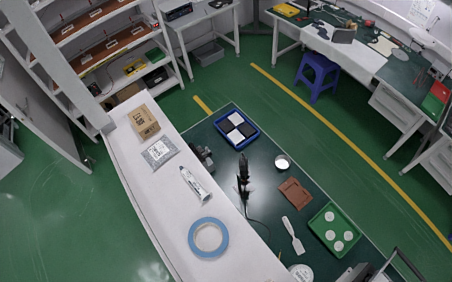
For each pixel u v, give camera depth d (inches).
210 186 25.25
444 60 51.58
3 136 80.91
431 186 62.26
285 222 36.97
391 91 54.98
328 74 87.12
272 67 100.58
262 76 98.37
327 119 82.77
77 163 72.02
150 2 82.68
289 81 95.29
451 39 45.39
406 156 70.16
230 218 23.08
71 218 70.67
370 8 64.98
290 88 93.01
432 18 47.64
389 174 67.69
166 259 20.66
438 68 49.53
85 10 60.61
